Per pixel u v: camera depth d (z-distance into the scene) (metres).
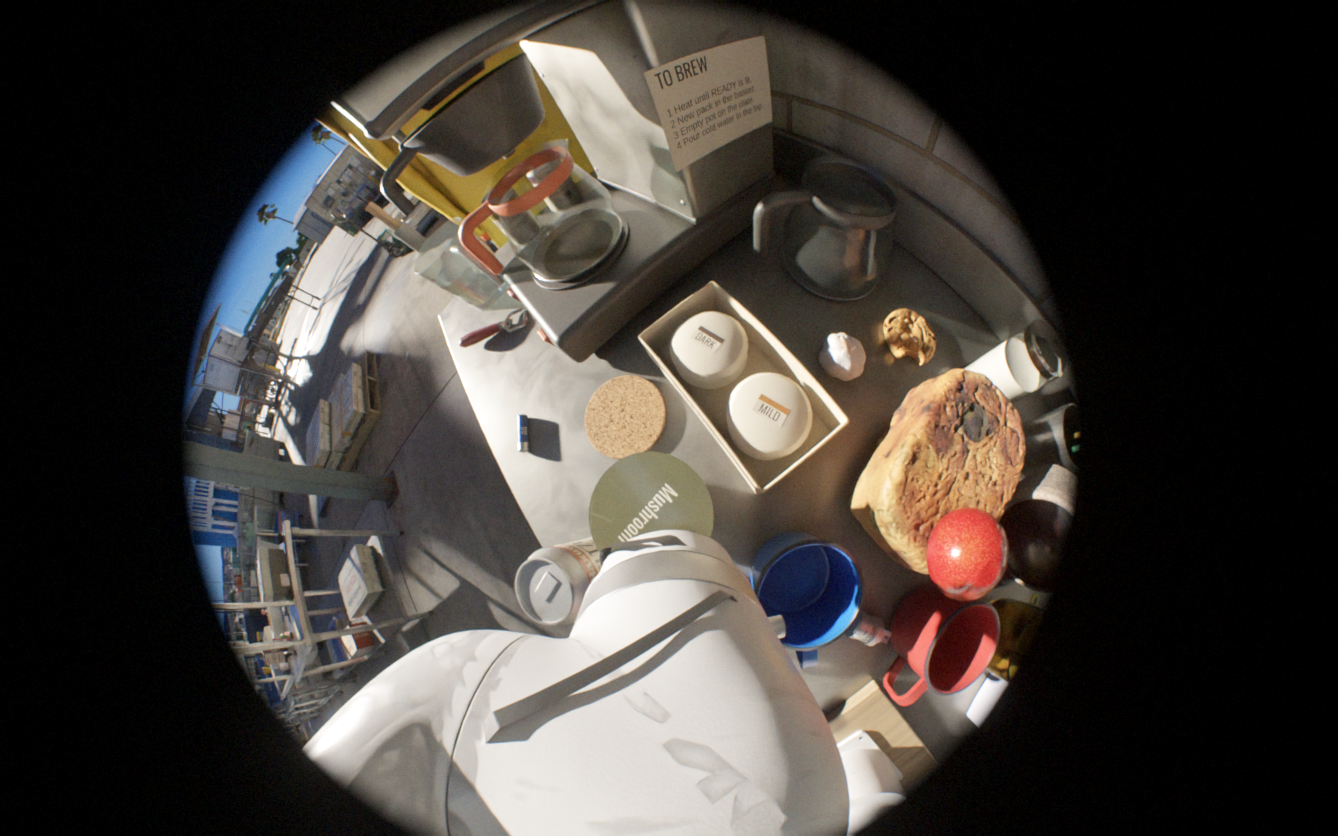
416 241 2.496
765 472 0.278
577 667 0.054
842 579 0.201
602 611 0.081
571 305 0.317
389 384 2.212
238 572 1.806
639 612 0.073
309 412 3.529
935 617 0.143
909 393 0.205
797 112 0.221
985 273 0.162
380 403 2.219
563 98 0.208
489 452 1.563
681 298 0.350
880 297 0.262
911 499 0.154
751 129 0.193
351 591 1.373
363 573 1.339
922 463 0.154
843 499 0.248
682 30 0.089
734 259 0.336
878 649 0.199
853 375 0.239
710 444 0.305
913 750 0.129
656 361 0.303
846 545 0.238
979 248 0.151
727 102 0.159
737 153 0.215
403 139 0.162
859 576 0.166
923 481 0.151
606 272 0.310
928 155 0.134
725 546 0.280
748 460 0.286
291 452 3.882
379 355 2.461
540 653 0.058
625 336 0.366
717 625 0.064
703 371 0.277
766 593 0.253
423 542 1.655
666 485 0.207
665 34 0.091
